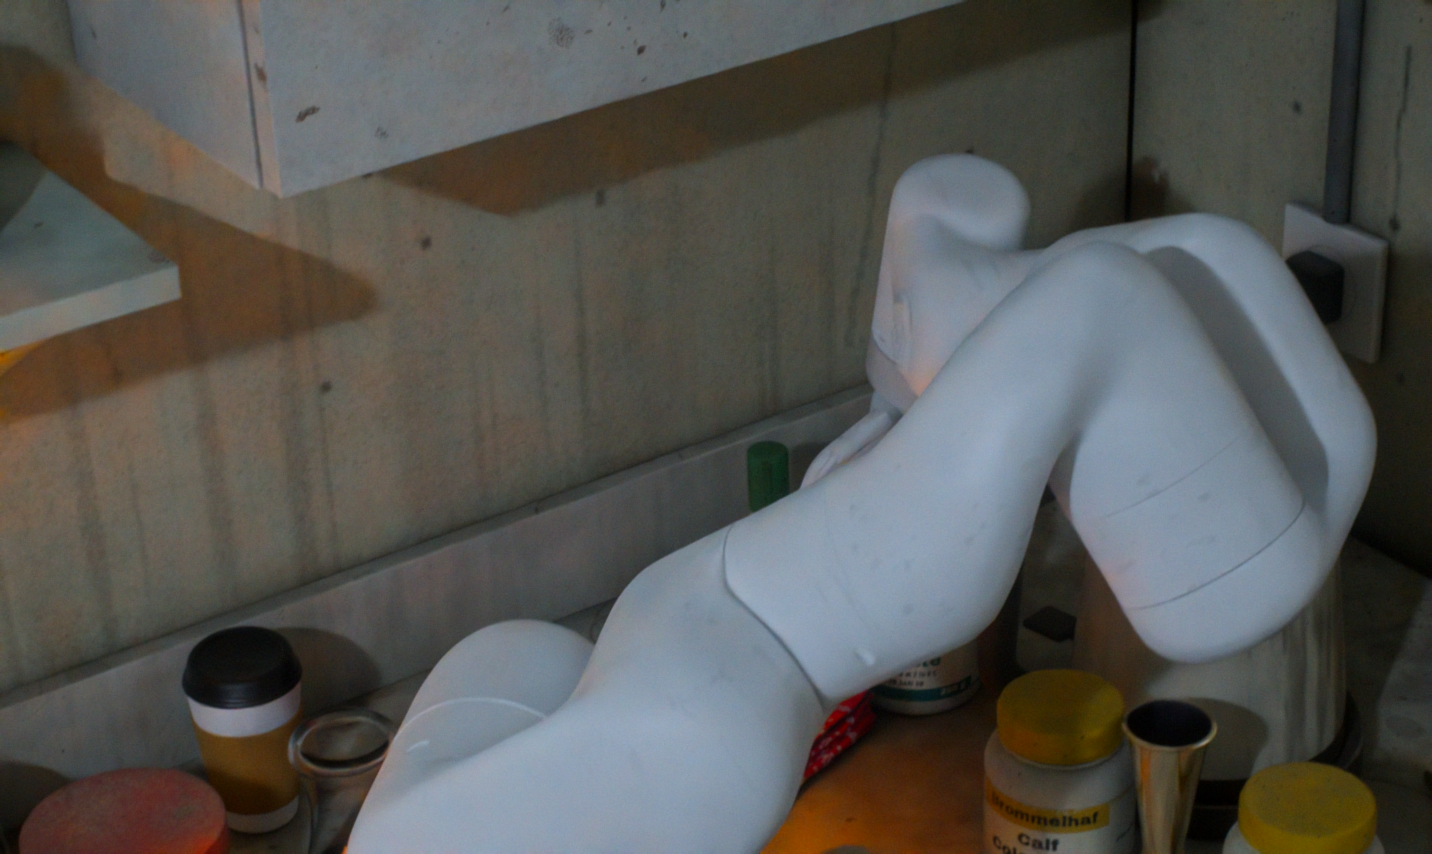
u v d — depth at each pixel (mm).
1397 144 1802
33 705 1661
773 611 1157
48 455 1626
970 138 1928
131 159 1585
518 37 1415
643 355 1840
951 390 1132
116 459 1651
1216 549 1151
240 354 1671
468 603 1812
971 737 1728
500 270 1752
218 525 1708
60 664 1683
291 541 1742
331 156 1381
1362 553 1892
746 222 1847
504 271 1754
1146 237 1261
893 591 1137
